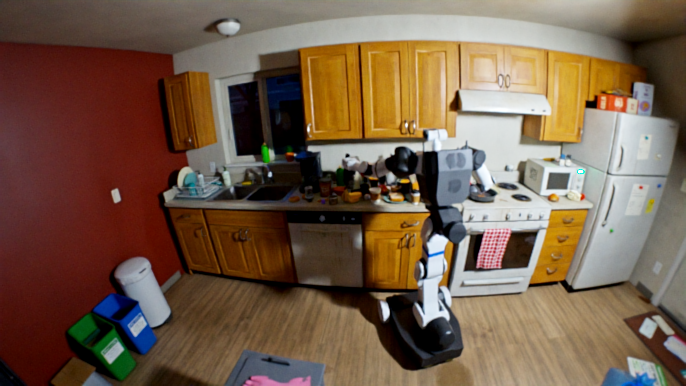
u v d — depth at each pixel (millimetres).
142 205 2071
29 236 1015
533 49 1556
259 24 1934
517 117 2038
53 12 752
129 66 1789
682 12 748
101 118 1584
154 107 2168
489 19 1788
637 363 991
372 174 1510
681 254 1154
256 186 2535
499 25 1788
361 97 1927
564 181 1736
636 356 1038
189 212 2214
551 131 1732
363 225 1992
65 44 1144
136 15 1169
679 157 1206
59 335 1104
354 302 2164
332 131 2036
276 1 1490
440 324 1434
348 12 1849
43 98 1075
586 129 1631
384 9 1789
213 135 2510
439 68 1739
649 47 1332
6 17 596
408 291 2239
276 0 1472
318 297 2249
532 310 1757
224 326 1895
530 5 1362
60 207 1257
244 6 1486
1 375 644
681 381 741
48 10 717
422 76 1782
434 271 1526
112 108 1681
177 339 1709
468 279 1948
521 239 2014
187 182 2342
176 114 2190
